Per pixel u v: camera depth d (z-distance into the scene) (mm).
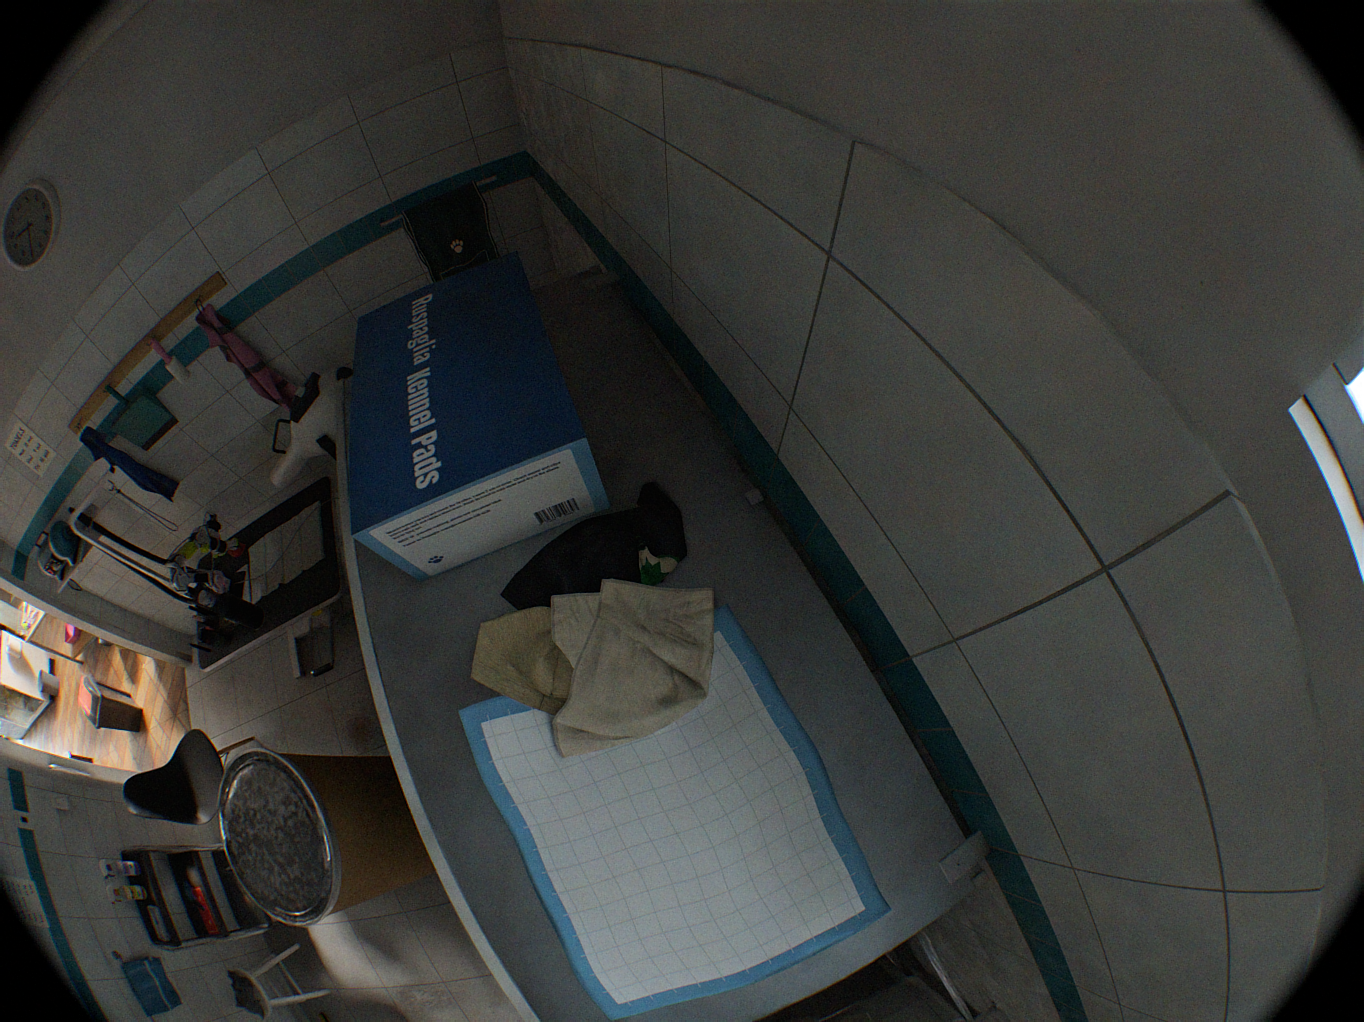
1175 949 109
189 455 1191
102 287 512
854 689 531
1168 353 130
